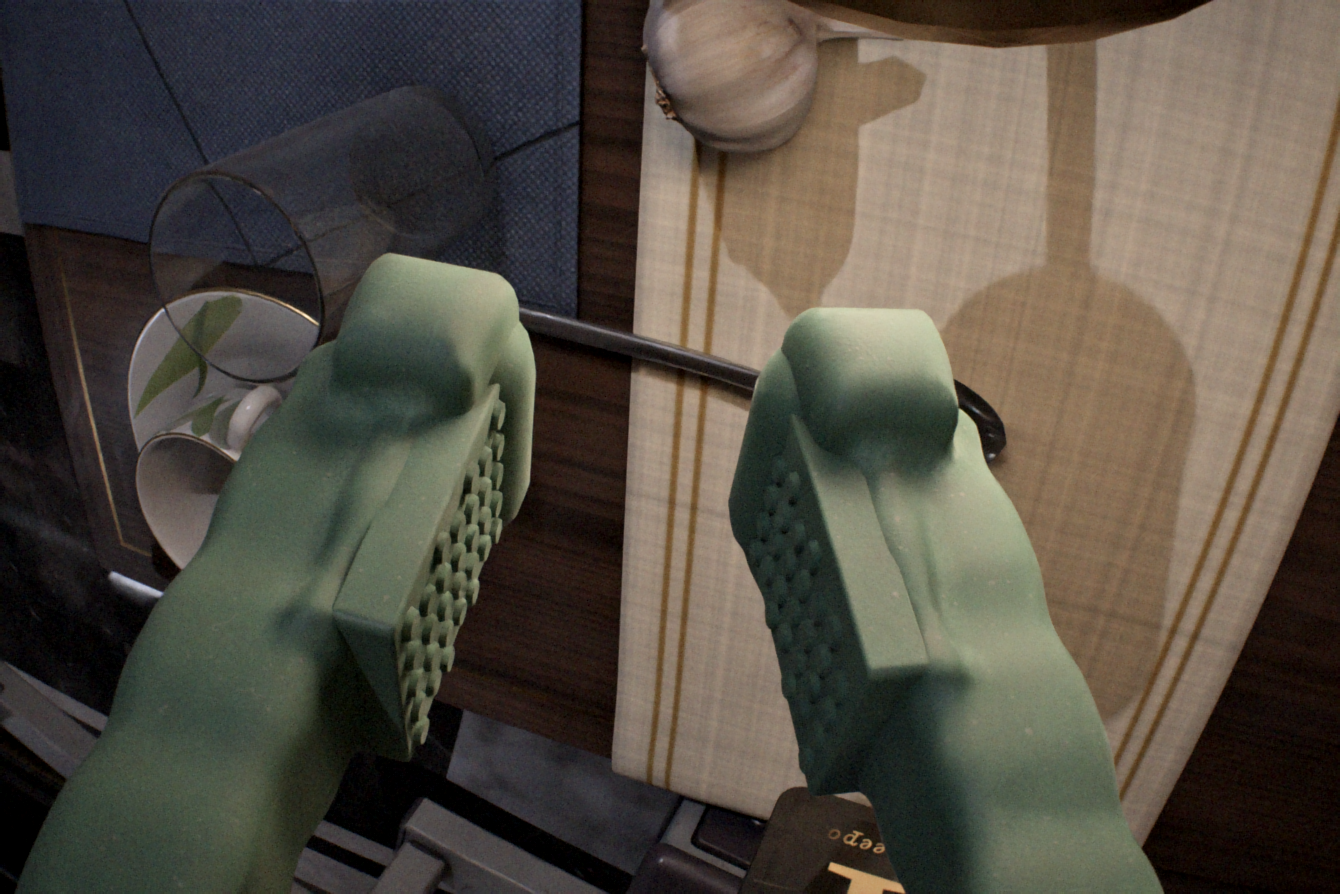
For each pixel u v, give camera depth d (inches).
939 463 4.29
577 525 18.41
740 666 18.65
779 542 4.48
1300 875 16.77
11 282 66.47
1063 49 12.11
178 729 3.19
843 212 14.16
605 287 16.00
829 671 3.92
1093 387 14.08
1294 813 16.20
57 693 92.48
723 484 16.92
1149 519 14.68
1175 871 17.70
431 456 3.98
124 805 2.95
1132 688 16.11
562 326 16.02
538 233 15.80
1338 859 16.32
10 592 86.73
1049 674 3.68
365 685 3.70
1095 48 11.96
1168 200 12.52
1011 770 3.41
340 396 4.14
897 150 13.50
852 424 4.13
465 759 35.93
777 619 4.55
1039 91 12.47
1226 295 12.79
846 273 14.57
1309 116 11.30
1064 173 12.86
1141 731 16.43
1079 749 3.48
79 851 2.82
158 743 3.15
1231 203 12.22
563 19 13.99
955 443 4.40
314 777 3.49
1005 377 14.48
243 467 3.92
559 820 35.83
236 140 16.87
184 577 3.56
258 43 15.82
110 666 85.42
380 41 15.13
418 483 3.88
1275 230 12.14
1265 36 11.08
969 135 13.07
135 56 16.74
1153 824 17.26
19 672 93.92
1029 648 3.77
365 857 84.77
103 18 16.58
